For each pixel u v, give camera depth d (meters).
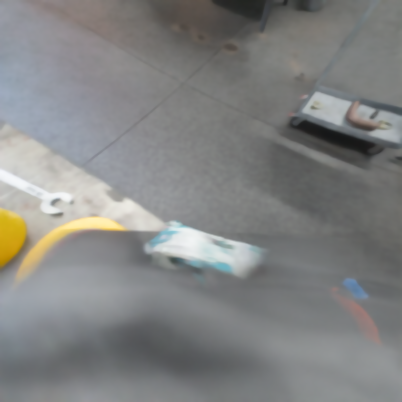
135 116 1.584
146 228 0.256
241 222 1.186
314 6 2.482
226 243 0.241
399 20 2.367
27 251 0.237
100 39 2.020
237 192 1.291
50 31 1.976
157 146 1.447
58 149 1.370
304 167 1.427
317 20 2.423
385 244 1.178
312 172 1.408
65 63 1.804
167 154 1.416
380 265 1.119
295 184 1.350
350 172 1.422
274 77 1.944
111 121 1.537
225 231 1.151
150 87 1.769
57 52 1.857
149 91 1.743
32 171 0.288
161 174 1.326
